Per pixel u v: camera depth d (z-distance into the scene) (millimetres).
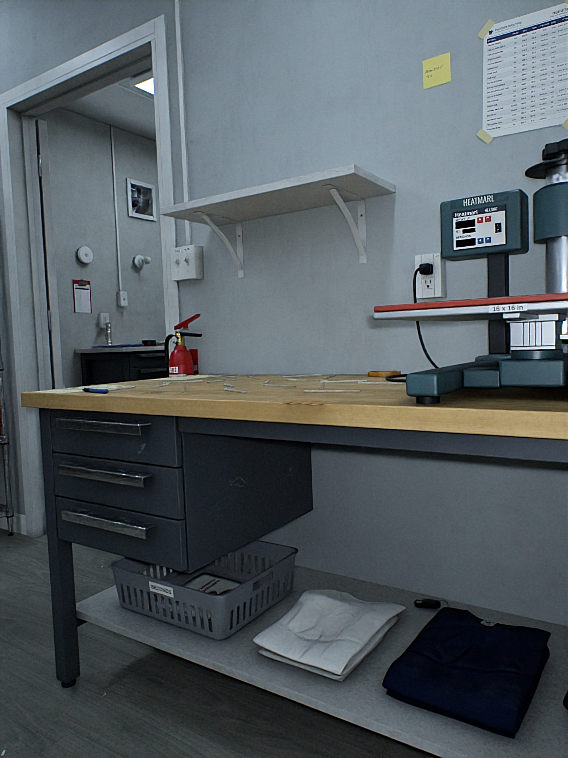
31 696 1498
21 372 2716
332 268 1758
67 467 1387
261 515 1479
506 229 1271
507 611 1539
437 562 1640
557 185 1143
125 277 4748
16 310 2700
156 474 1263
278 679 1196
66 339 4285
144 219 4917
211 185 2000
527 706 1052
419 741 1007
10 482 2861
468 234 1315
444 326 1578
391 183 1601
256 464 1460
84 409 1340
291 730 1331
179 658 1653
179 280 2072
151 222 4984
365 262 1692
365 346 1716
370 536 1754
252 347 1953
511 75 1434
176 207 1750
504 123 1451
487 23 1456
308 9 1739
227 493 1365
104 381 4287
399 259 1636
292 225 1827
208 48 1963
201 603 1366
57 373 2851
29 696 1499
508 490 1514
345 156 1706
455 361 1568
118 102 4184
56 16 2398
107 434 1346
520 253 1315
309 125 1766
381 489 1721
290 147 1810
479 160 1493
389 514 1713
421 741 1005
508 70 1437
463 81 1501
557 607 1468
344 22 1676
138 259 4799
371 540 1753
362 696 1129
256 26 1848
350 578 1684
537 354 917
